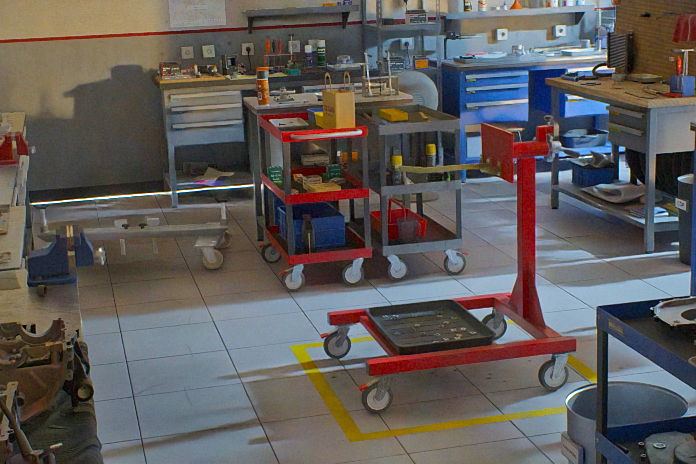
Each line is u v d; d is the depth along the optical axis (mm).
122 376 5011
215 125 8341
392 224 6488
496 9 9144
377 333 4838
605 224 7384
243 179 8476
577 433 3249
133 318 5825
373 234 6659
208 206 8417
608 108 6873
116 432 4413
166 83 8181
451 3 9211
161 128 8821
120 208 8472
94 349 5379
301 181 6472
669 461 2789
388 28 8669
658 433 2950
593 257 6616
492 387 4711
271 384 4842
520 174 4773
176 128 8278
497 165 4686
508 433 4257
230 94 8292
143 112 8817
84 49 8615
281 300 6028
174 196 8381
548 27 9450
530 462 4011
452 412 4471
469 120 8796
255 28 8883
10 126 6222
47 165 8732
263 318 5737
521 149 4729
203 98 8278
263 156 6667
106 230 6881
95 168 8822
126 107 8779
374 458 4096
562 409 4457
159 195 8890
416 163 6900
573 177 7800
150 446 4273
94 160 8807
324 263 6720
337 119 6016
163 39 8736
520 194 4793
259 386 4825
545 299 5860
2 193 4504
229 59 8886
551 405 4502
